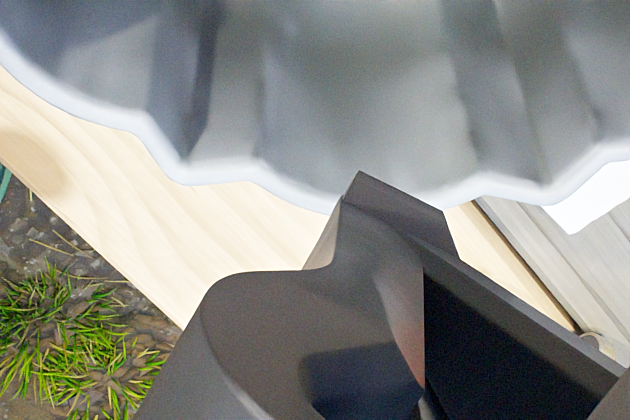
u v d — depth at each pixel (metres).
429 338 0.143
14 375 1.631
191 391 0.089
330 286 0.102
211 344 0.088
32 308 1.576
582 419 0.122
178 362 0.091
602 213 0.525
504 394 0.131
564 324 0.585
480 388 0.134
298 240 0.551
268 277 0.099
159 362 1.634
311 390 0.093
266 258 0.555
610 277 0.568
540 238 0.555
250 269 0.557
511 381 0.131
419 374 0.105
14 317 1.589
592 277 0.567
